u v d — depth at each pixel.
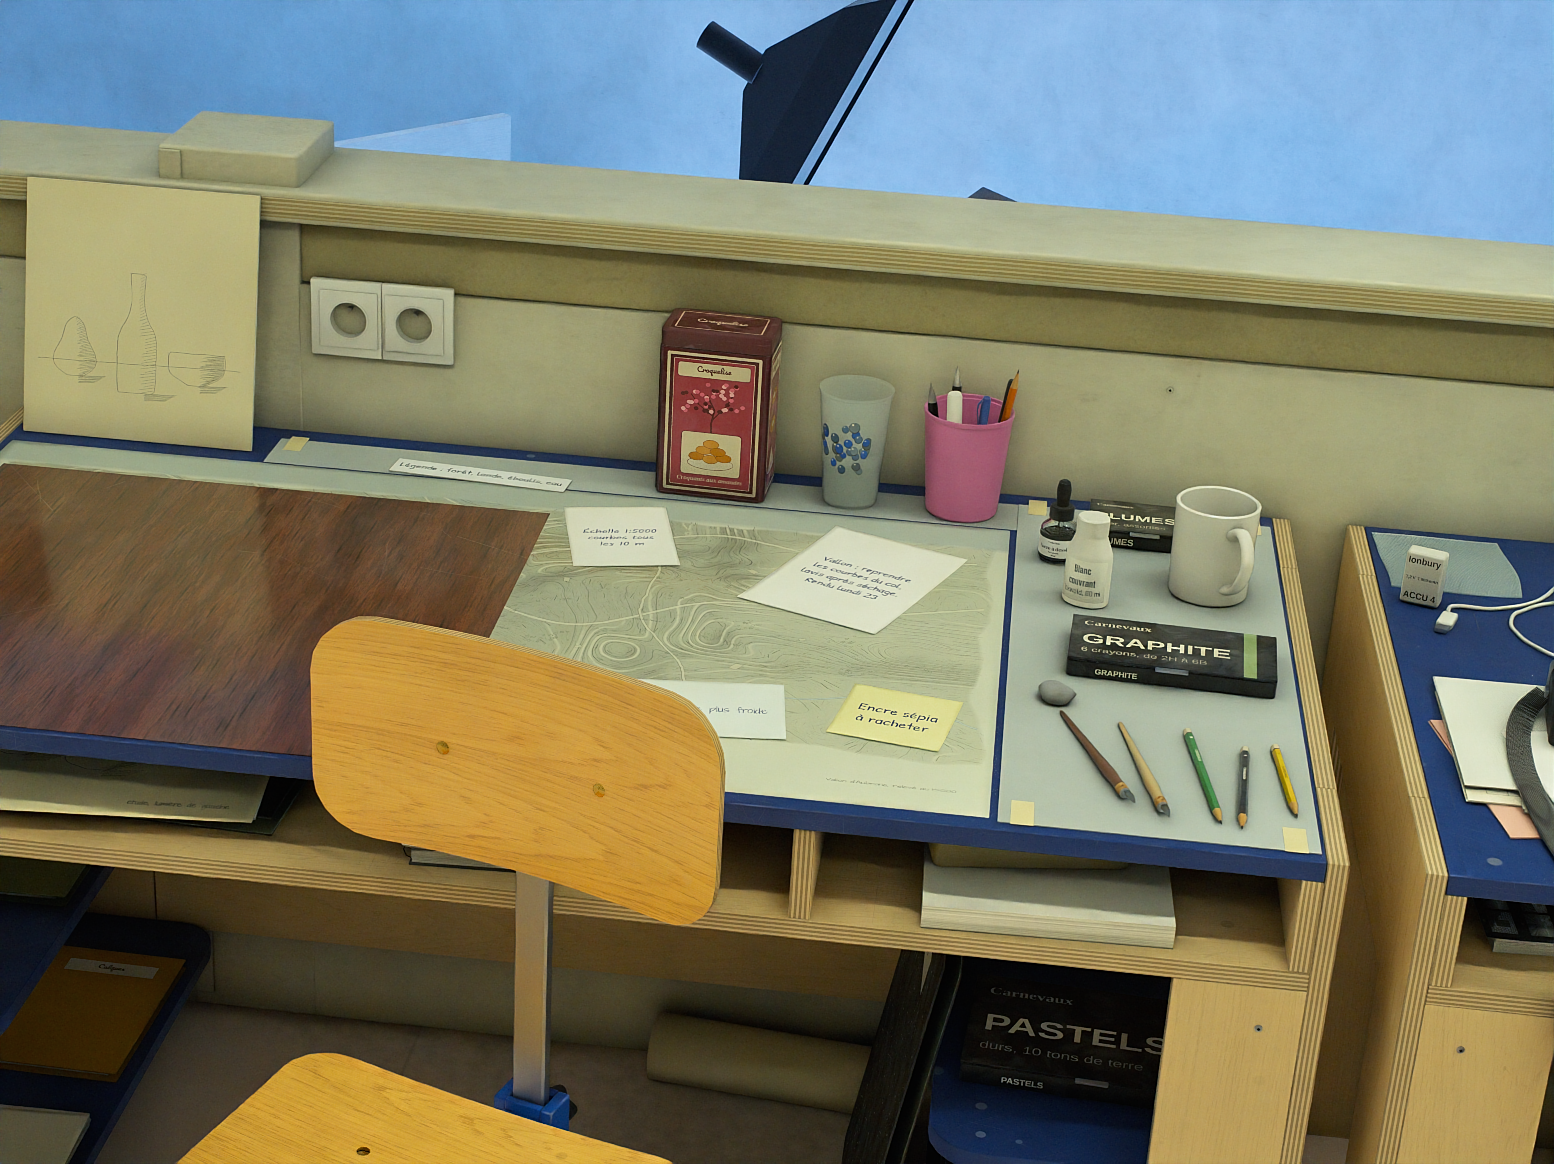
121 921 3.123
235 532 2.613
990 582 2.598
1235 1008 2.193
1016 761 2.257
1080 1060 2.412
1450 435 2.737
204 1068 3.084
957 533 2.706
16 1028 2.894
